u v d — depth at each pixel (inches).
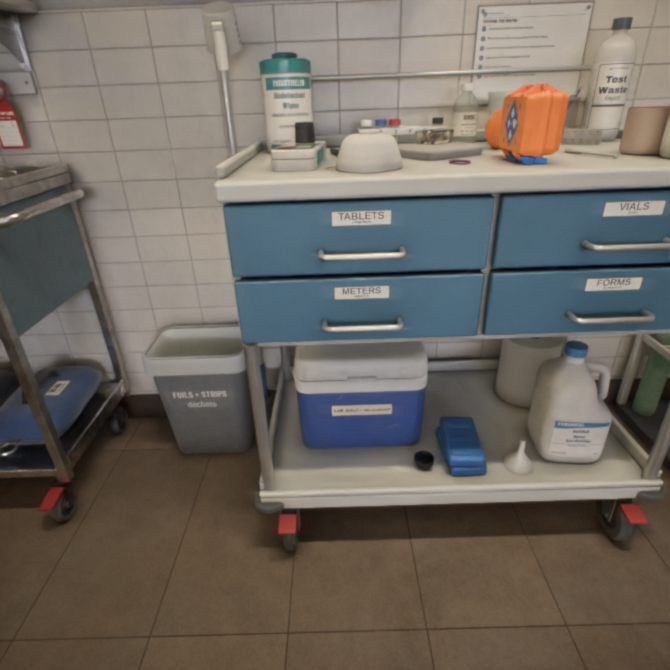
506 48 44.60
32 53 44.64
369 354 43.39
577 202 29.67
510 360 51.24
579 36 44.18
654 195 29.50
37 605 41.18
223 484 53.48
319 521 48.34
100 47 44.46
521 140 30.18
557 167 29.64
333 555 44.69
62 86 46.02
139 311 57.66
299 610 39.99
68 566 44.59
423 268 31.70
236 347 58.22
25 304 41.68
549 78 45.83
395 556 44.37
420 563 43.61
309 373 42.82
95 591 42.19
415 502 42.14
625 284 32.35
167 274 55.39
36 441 49.03
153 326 58.67
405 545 45.41
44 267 44.58
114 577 43.38
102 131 47.94
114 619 39.83
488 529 46.75
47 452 49.22
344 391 43.72
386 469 44.49
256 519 48.84
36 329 58.74
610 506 44.12
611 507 43.96
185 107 46.95
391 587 41.58
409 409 44.93
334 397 44.13
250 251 31.04
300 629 38.55
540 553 44.13
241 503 50.86
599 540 45.18
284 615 39.64
